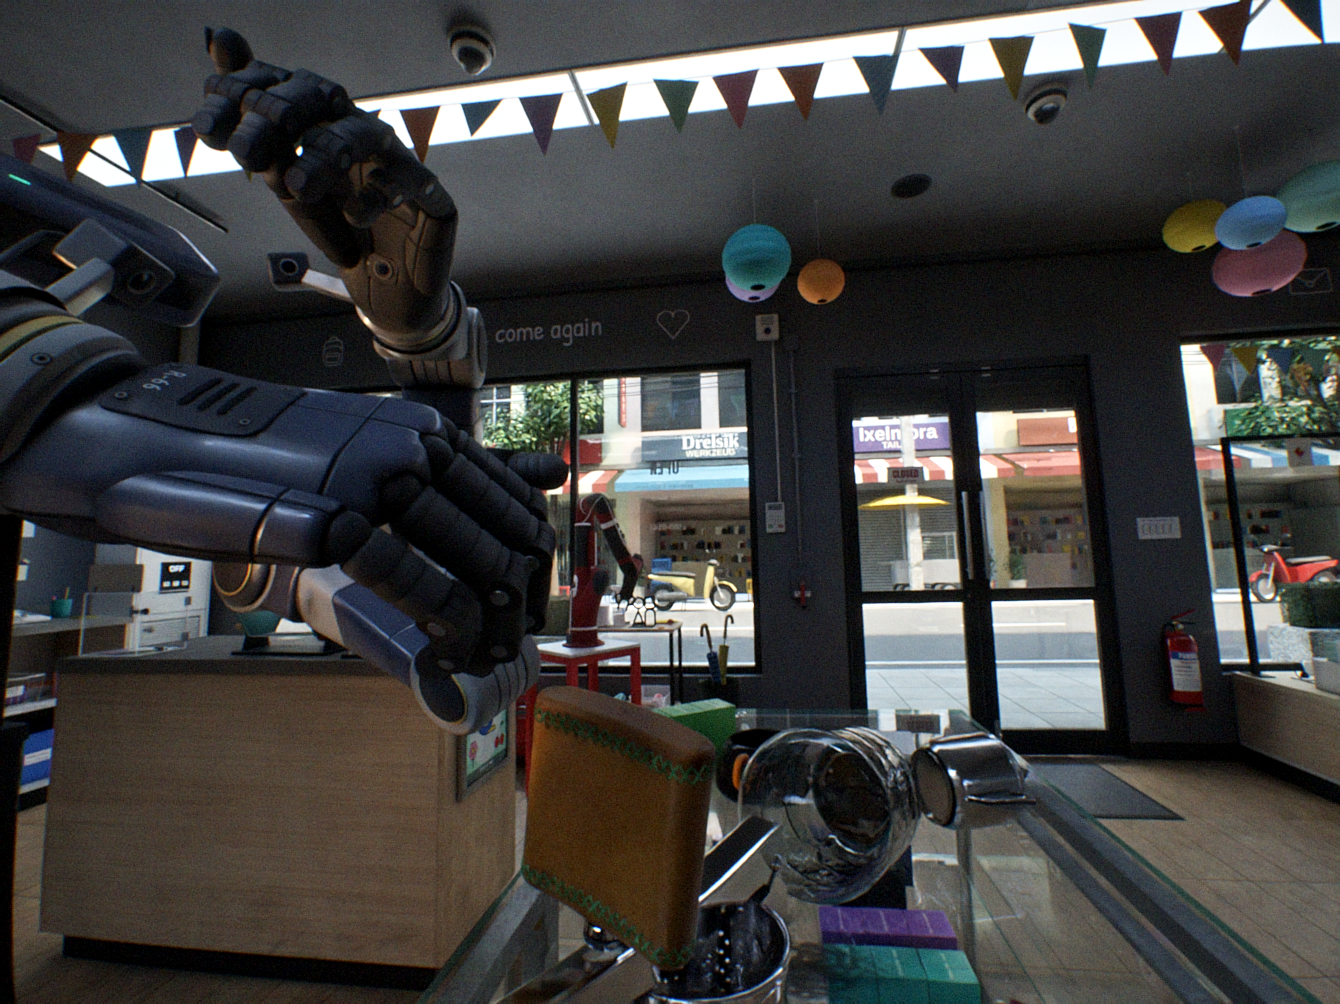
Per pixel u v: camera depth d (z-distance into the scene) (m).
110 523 0.154
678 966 0.245
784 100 2.365
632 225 3.283
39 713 3.247
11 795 0.542
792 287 3.763
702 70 2.207
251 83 0.235
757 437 3.683
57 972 1.682
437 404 0.472
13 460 0.150
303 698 1.706
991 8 1.981
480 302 4.035
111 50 2.057
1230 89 2.357
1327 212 2.485
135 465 0.156
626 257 3.641
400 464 0.176
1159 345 3.428
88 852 1.742
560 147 2.628
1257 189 3.039
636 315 3.881
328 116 0.249
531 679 0.571
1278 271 2.824
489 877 1.853
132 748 1.761
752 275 2.739
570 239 3.412
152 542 0.154
